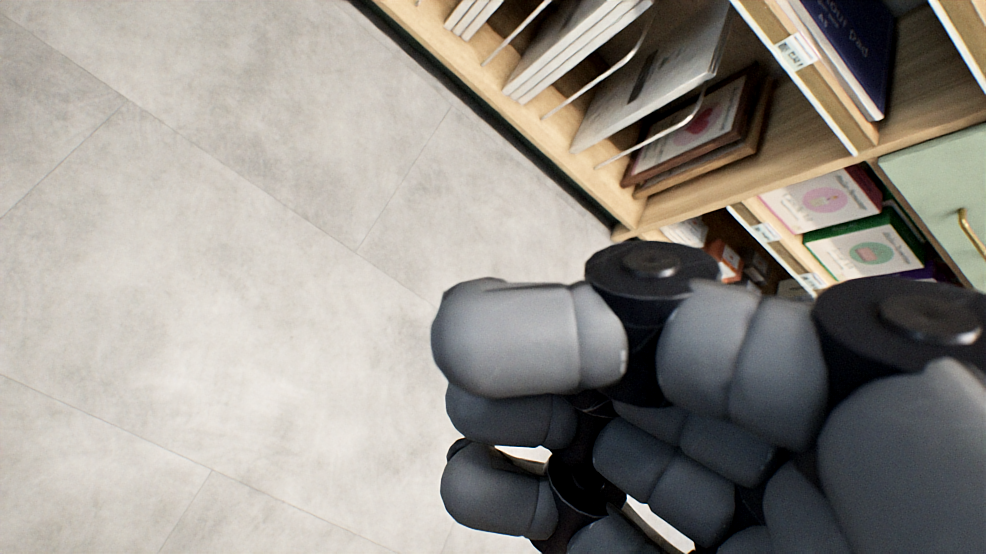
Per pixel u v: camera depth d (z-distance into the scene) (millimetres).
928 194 959
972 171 891
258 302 961
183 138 946
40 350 786
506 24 1294
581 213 1446
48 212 823
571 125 1349
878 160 962
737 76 1261
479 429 79
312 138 1076
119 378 830
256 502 898
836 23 884
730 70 1348
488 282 51
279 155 1033
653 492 75
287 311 985
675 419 60
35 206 816
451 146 1257
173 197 920
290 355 973
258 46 1052
